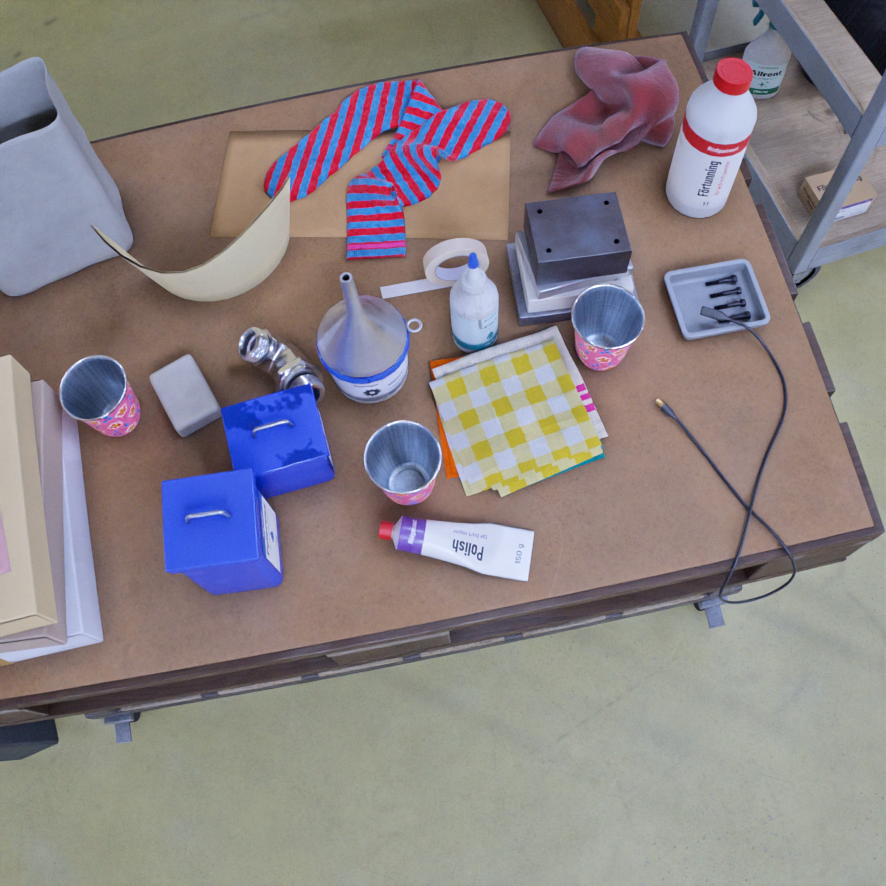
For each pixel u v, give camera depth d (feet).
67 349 3.864
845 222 5.599
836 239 5.557
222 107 6.983
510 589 3.413
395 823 5.118
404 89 4.232
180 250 4.007
